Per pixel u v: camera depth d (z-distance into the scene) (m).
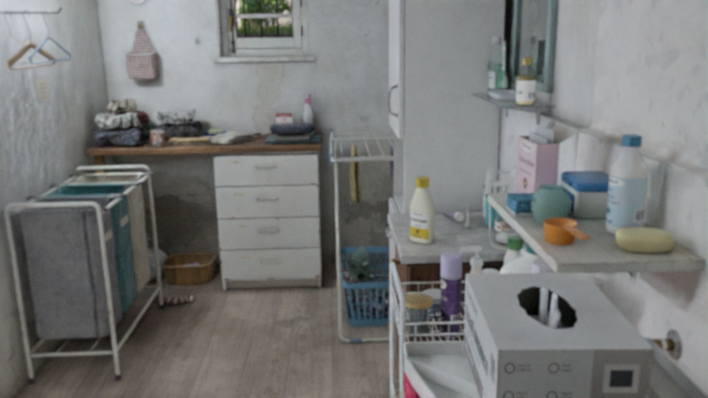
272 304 3.635
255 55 4.073
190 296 3.702
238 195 3.685
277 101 4.047
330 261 4.301
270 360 3.015
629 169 1.098
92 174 3.379
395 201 2.573
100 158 3.622
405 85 2.159
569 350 0.697
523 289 0.862
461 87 2.168
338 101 4.063
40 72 3.079
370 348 3.113
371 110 4.084
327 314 3.495
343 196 4.214
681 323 1.089
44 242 2.734
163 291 3.845
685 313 1.075
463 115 2.191
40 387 2.823
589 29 1.516
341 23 3.947
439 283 1.867
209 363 2.998
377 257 4.325
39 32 3.081
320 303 3.638
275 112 4.063
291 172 3.665
